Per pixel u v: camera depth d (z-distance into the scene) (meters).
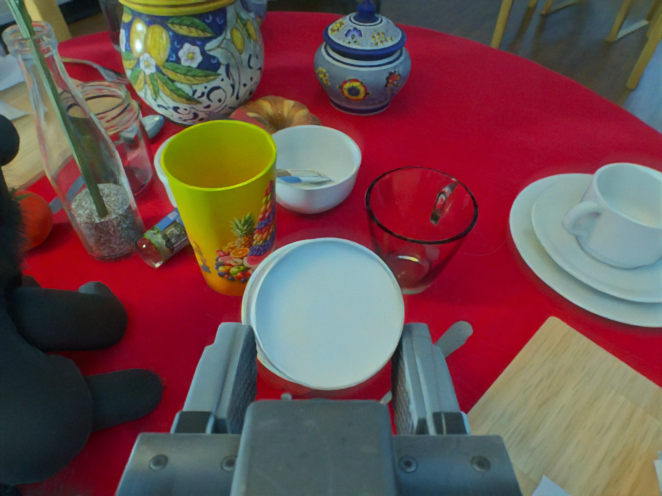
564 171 0.534
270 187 0.341
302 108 0.550
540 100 0.634
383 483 0.089
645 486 0.301
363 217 0.477
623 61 2.346
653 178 0.424
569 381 0.350
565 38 2.499
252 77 0.537
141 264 0.430
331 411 0.103
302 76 0.659
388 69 0.547
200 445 0.121
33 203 0.422
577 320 0.400
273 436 0.098
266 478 0.090
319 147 0.499
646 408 0.336
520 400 0.339
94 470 0.312
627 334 0.392
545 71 0.688
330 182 0.495
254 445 0.096
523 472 0.306
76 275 0.419
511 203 0.496
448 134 0.575
